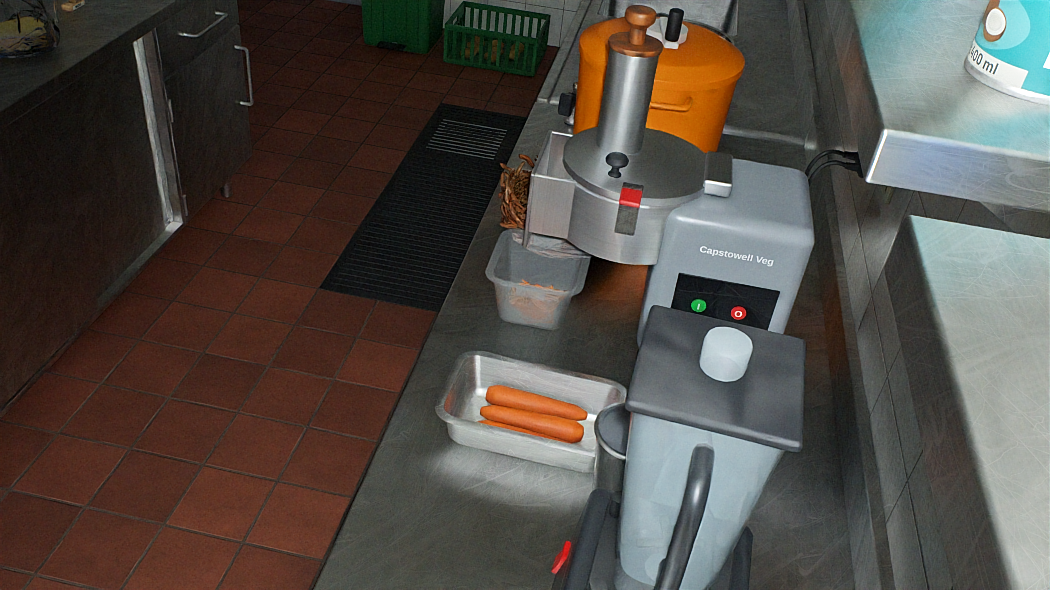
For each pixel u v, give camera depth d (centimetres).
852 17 57.6
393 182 354.1
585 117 187.9
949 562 26.8
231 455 236.7
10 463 228.0
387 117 398.9
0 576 202.6
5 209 207.7
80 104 231.3
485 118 405.8
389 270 307.4
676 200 130.0
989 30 49.8
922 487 106.8
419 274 307.1
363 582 111.0
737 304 136.2
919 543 104.4
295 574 210.0
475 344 148.8
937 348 31.1
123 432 239.6
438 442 130.6
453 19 450.2
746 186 137.2
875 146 45.1
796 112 237.3
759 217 130.2
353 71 434.0
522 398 134.7
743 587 92.5
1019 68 48.6
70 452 232.6
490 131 396.4
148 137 265.6
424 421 133.7
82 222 241.7
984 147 44.0
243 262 304.3
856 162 148.4
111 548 211.0
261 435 243.3
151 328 273.5
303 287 296.4
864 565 114.8
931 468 29.6
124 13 245.6
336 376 264.2
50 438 235.7
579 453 122.7
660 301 139.0
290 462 236.7
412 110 406.6
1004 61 49.1
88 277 245.0
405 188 351.2
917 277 34.7
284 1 498.8
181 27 266.5
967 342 31.0
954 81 50.3
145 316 277.7
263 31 462.7
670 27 171.2
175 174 279.2
